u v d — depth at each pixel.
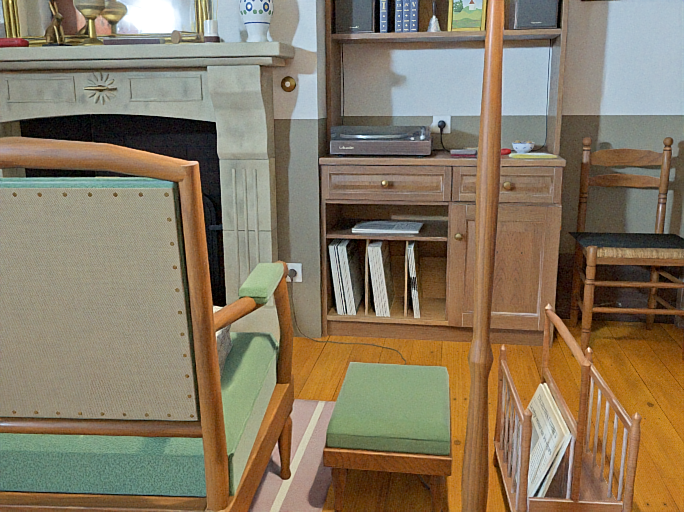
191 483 1.259
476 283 1.224
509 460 1.717
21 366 1.151
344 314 2.990
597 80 2.968
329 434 1.661
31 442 1.268
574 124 3.026
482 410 1.270
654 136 2.981
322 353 2.804
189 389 1.147
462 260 2.798
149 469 1.258
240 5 2.557
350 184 2.806
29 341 1.132
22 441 1.269
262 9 2.534
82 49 2.611
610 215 3.088
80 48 2.612
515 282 2.783
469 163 2.694
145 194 1.024
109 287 1.085
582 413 1.459
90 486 1.274
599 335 2.990
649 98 2.949
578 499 1.507
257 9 2.528
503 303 2.811
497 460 1.923
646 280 3.114
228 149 2.730
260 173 2.754
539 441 1.670
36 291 1.096
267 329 2.868
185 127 3.323
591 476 1.732
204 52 2.534
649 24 2.883
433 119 3.115
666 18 2.867
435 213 3.210
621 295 3.149
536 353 2.785
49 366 1.147
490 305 1.230
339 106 3.134
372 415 1.676
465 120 3.101
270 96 2.728
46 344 1.132
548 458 1.579
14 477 1.280
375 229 2.934
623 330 3.051
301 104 2.762
